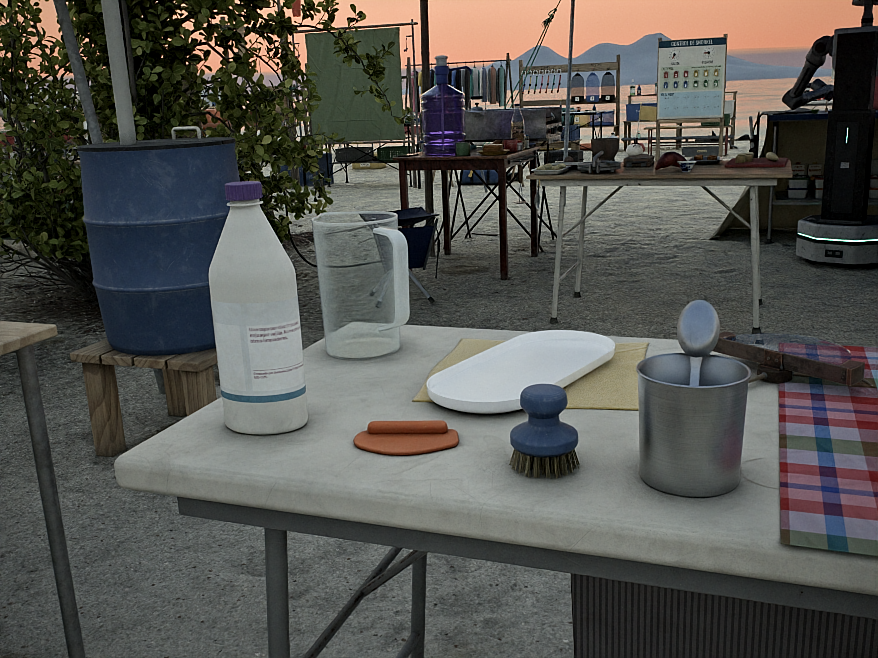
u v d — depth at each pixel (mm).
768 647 1122
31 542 2322
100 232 2622
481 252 6213
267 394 977
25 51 4688
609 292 4850
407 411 1050
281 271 953
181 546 2267
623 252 5990
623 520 768
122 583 2104
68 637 1404
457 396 1070
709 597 1129
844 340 3790
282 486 879
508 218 7798
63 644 1875
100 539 2322
